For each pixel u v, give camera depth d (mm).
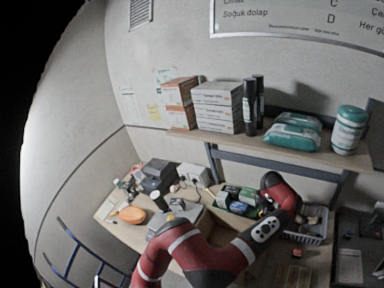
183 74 688
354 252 986
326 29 495
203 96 545
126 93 775
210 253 387
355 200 1100
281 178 676
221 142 616
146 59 618
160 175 973
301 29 509
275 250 901
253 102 556
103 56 526
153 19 457
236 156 961
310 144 586
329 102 706
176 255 345
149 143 1079
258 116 653
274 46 574
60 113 333
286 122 678
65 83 284
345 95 670
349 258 955
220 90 525
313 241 964
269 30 524
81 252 597
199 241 386
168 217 812
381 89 618
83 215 663
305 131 619
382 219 1166
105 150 840
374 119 715
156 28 498
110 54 549
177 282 1306
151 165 1045
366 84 619
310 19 477
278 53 593
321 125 730
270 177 657
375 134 764
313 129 674
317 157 604
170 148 1075
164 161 1098
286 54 592
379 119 710
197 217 910
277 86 694
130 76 688
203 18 493
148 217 891
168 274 1334
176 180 1149
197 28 524
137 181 1074
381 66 554
